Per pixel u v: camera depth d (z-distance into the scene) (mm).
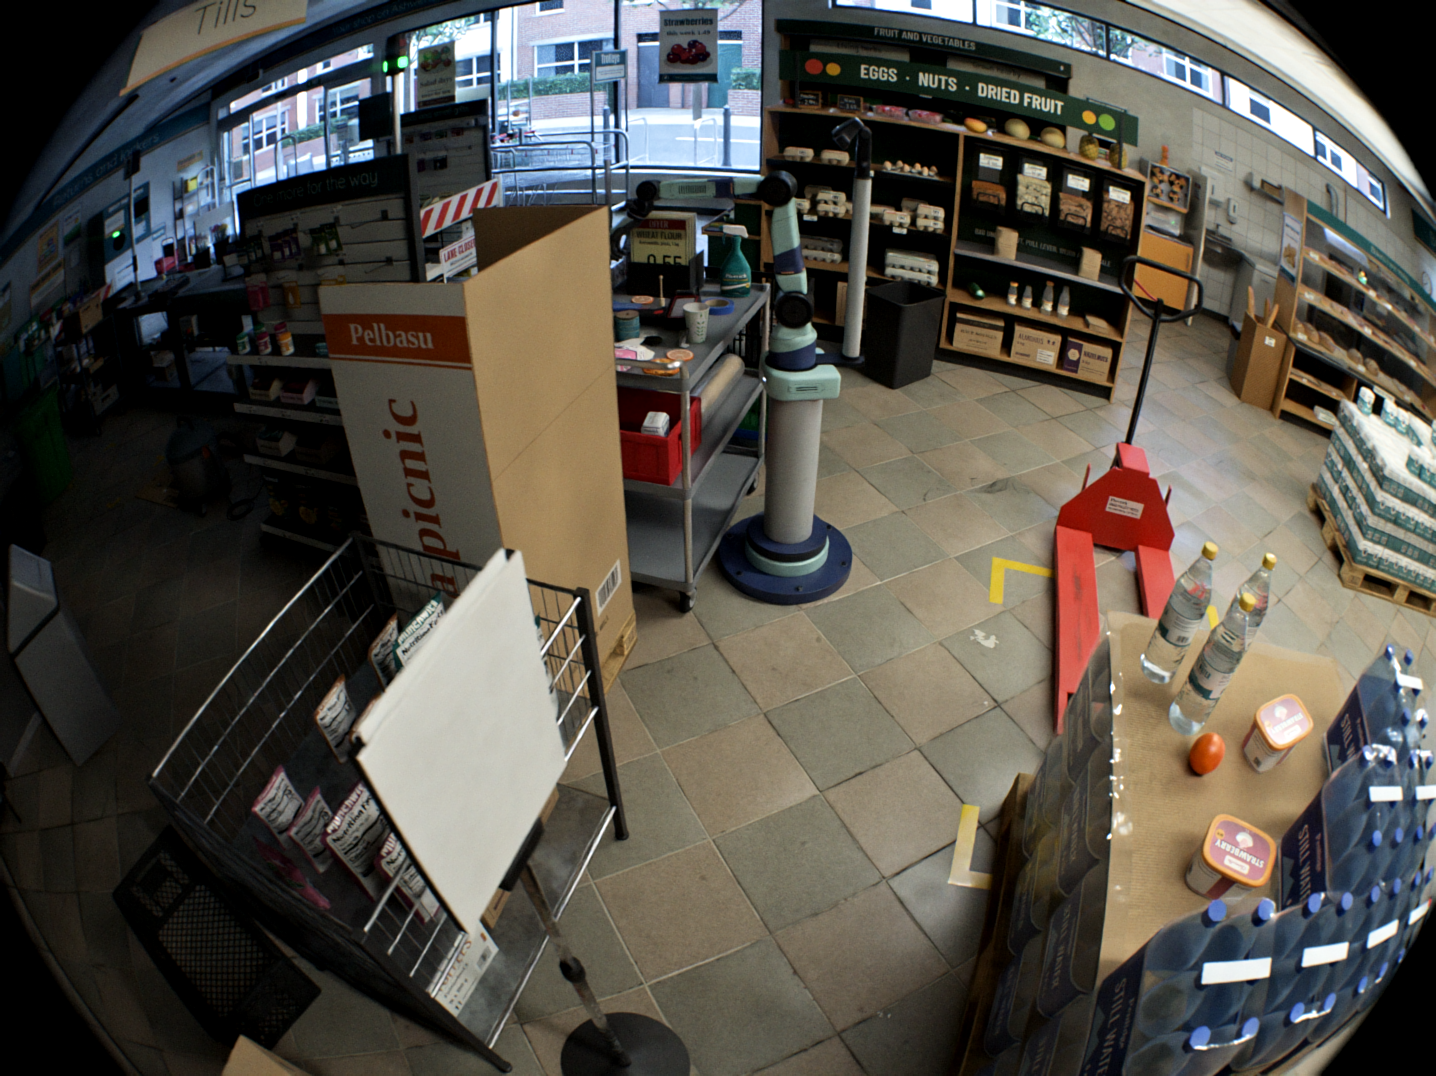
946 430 3668
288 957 1506
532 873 773
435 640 548
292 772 1399
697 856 1916
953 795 2054
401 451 1520
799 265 2142
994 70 5196
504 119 7390
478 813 641
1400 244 3824
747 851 1930
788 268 2144
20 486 2659
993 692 2358
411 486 1573
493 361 1399
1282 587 2738
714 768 2147
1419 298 2829
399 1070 1319
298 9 1688
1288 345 3868
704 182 2042
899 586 2764
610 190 4722
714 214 6995
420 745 537
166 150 6857
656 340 2308
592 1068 1398
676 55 6054
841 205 3940
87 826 1628
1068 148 5437
